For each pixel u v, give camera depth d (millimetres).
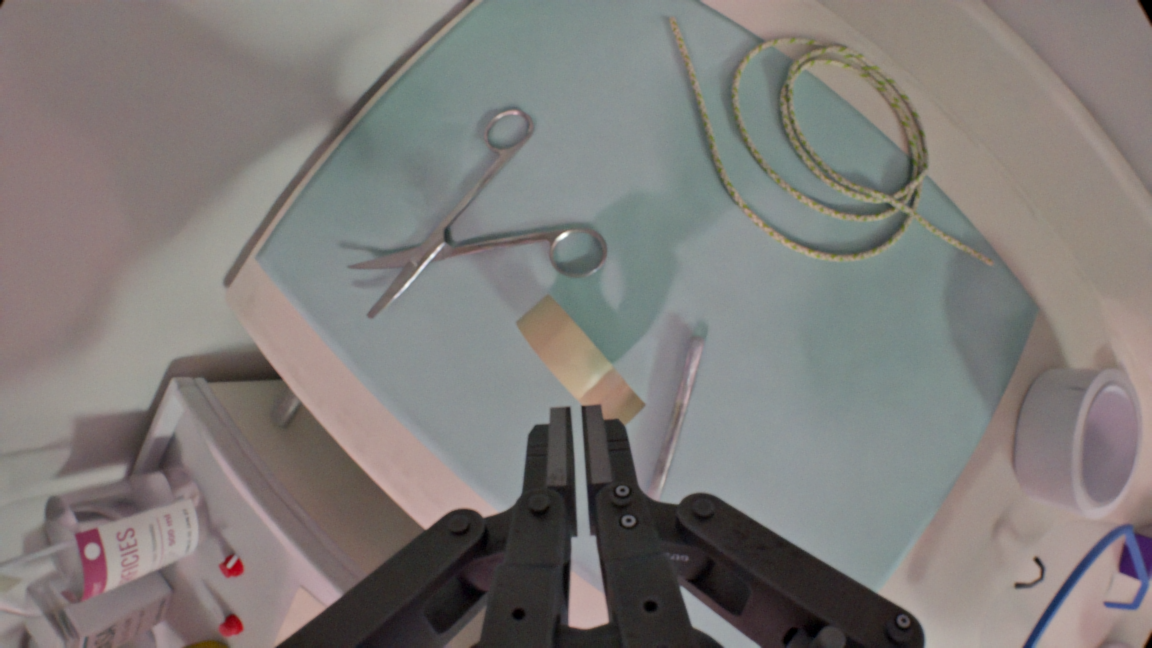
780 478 197
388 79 249
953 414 191
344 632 60
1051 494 155
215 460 232
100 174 121
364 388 217
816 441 197
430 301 217
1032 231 194
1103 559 164
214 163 179
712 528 80
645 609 63
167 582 225
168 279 193
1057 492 149
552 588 66
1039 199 189
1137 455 132
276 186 231
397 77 232
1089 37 109
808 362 201
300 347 222
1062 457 146
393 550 272
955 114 204
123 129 120
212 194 190
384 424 214
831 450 196
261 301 226
